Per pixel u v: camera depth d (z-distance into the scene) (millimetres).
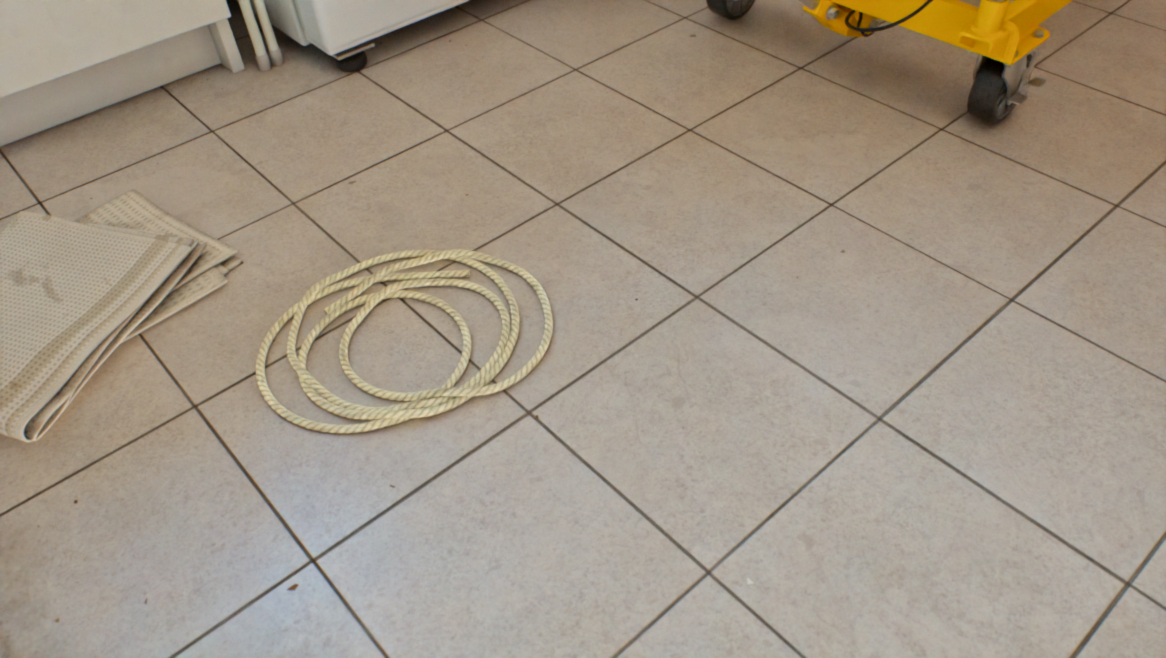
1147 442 694
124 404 762
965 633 589
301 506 681
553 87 1115
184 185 992
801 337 789
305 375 760
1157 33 1156
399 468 703
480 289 840
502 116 1070
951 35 936
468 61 1171
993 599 606
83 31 1007
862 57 1140
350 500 683
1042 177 944
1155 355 758
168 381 780
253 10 1222
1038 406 724
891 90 1080
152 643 606
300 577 637
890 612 602
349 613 616
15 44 968
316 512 676
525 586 626
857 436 709
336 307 832
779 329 797
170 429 740
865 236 885
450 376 771
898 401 733
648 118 1055
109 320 792
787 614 604
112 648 604
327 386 768
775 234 892
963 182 942
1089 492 664
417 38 1222
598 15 1252
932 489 671
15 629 617
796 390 745
